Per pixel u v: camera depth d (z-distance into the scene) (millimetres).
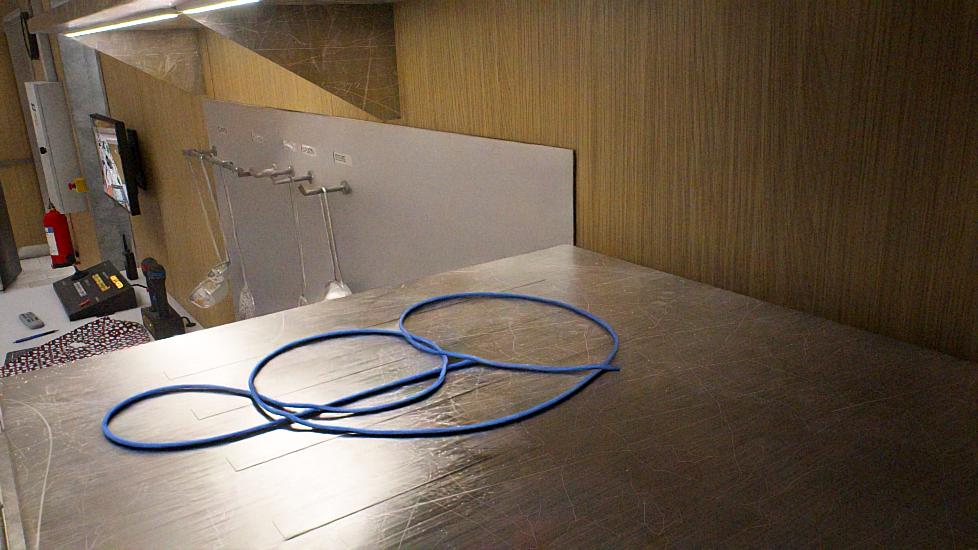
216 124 1892
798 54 581
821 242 598
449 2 952
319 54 1025
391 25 1075
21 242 7062
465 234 1027
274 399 488
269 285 1805
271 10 976
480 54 920
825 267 599
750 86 621
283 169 1561
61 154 4264
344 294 1330
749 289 664
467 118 972
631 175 753
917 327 549
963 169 502
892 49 523
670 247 730
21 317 2652
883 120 538
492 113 925
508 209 932
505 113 903
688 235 709
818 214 595
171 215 2569
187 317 2624
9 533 1476
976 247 505
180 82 1881
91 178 4180
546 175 857
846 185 571
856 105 552
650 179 733
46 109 4174
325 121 1335
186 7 853
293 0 894
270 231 1715
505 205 936
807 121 586
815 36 567
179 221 2486
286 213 1602
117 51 1788
